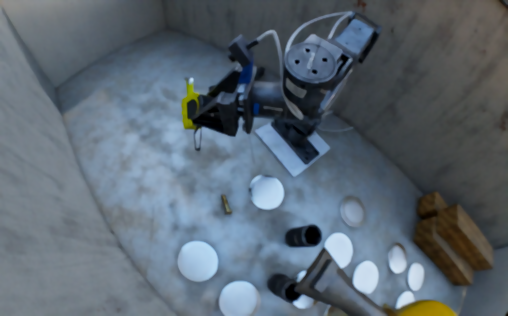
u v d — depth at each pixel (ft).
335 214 1.408
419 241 1.076
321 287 0.658
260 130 1.857
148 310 0.790
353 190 1.526
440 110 0.916
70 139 1.810
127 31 2.884
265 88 0.788
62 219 0.768
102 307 0.526
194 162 1.681
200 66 2.525
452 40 0.520
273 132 1.847
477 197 0.713
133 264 1.166
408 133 1.349
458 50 0.513
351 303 0.599
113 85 2.333
